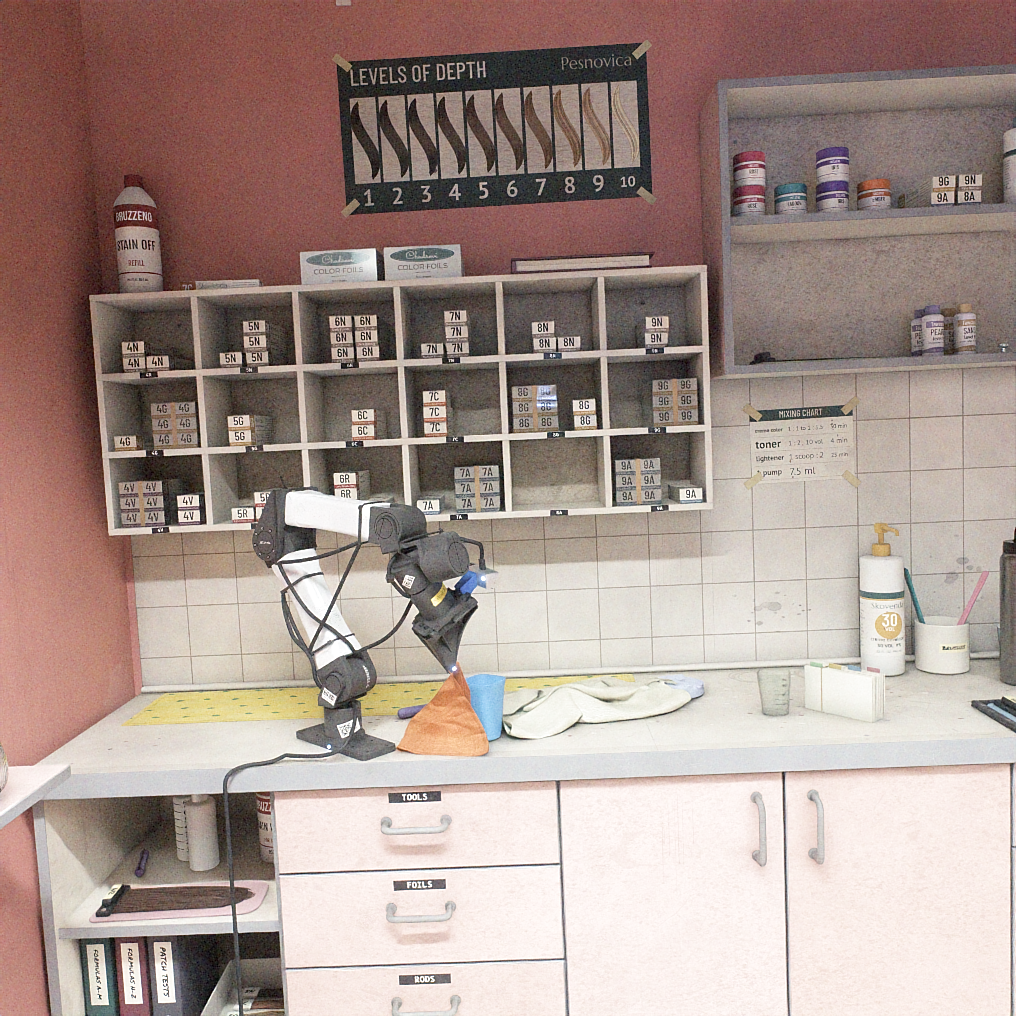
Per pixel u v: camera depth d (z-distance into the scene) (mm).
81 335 1799
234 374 1747
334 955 1508
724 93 1677
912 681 1777
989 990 1496
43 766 1276
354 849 1492
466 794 1482
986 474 1897
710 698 1726
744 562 1920
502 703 1548
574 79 1851
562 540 1922
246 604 1943
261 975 1774
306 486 1754
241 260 1893
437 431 1751
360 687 1522
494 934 1501
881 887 1485
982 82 1706
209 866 1734
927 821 1475
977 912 1486
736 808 1478
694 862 1486
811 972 1498
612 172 1865
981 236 1861
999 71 1667
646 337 1729
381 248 1887
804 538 1914
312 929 1505
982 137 1845
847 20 1837
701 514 1913
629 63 1847
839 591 1922
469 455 1913
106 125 1874
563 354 1726
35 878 1551
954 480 1899
